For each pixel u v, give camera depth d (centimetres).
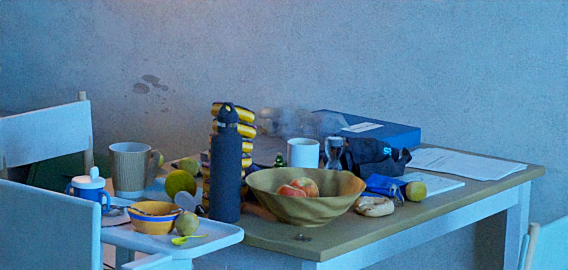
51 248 340.5
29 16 556.2
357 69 485.8
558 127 451.8
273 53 501.9
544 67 451.7
